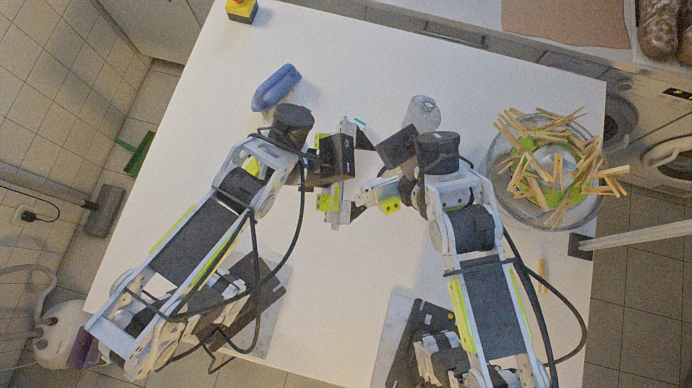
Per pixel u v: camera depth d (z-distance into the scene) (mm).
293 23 1074
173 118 984
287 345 845
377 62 1047
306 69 1035
